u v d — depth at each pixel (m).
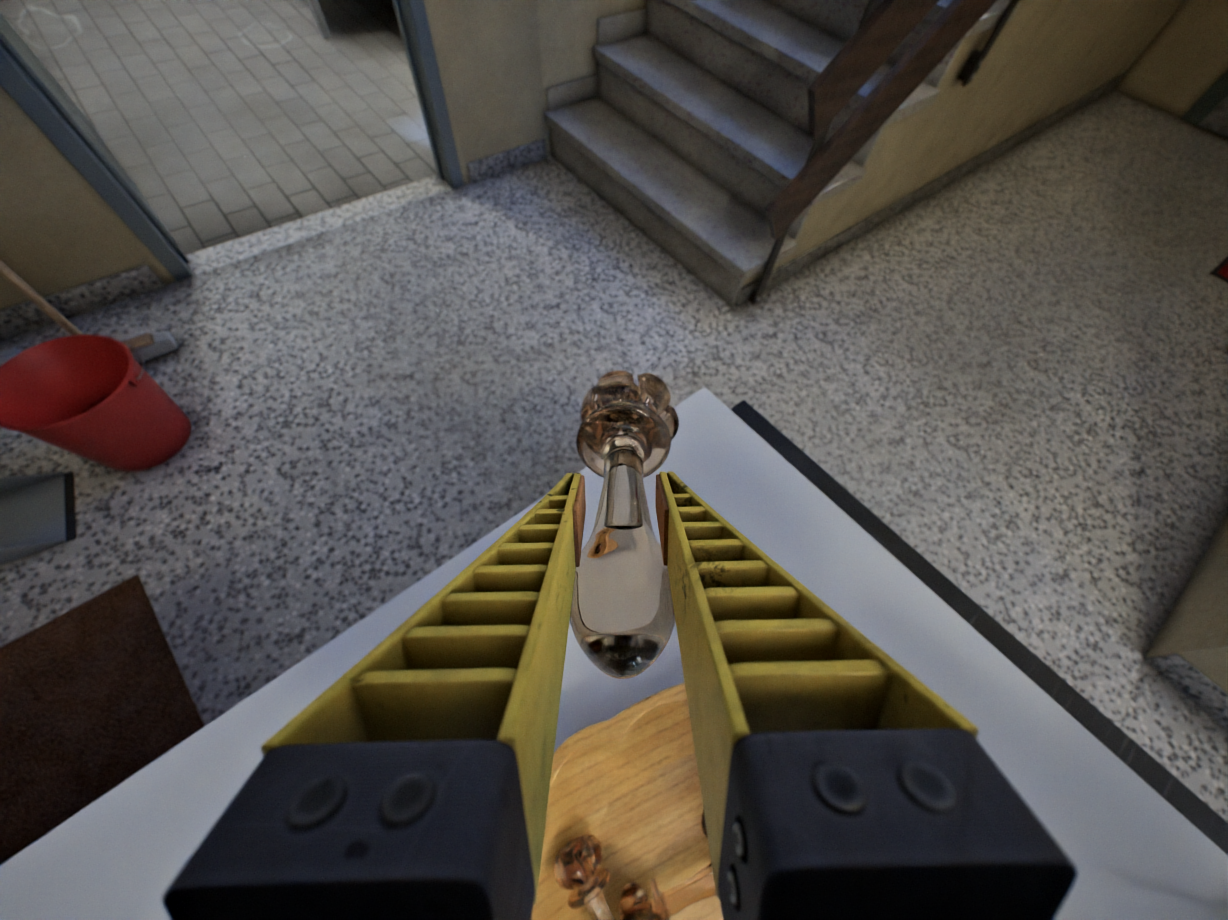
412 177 2.049
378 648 0.063
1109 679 1.241
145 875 0.386
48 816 0.932
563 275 1.825
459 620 0.076
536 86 1.957
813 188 1.451
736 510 0.588
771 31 1.744
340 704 0.056
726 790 0.053
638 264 1.892
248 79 2.320
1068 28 1.980
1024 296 1.988
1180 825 0.462
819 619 0.068
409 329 1.630
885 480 1.486
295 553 1.229
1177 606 1.345
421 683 0.057
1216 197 2.515
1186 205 2.452
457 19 1.634
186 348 1.516
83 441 1.142
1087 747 0.489
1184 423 1.706
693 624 0.075
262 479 1.321
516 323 1.684
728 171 1.816
